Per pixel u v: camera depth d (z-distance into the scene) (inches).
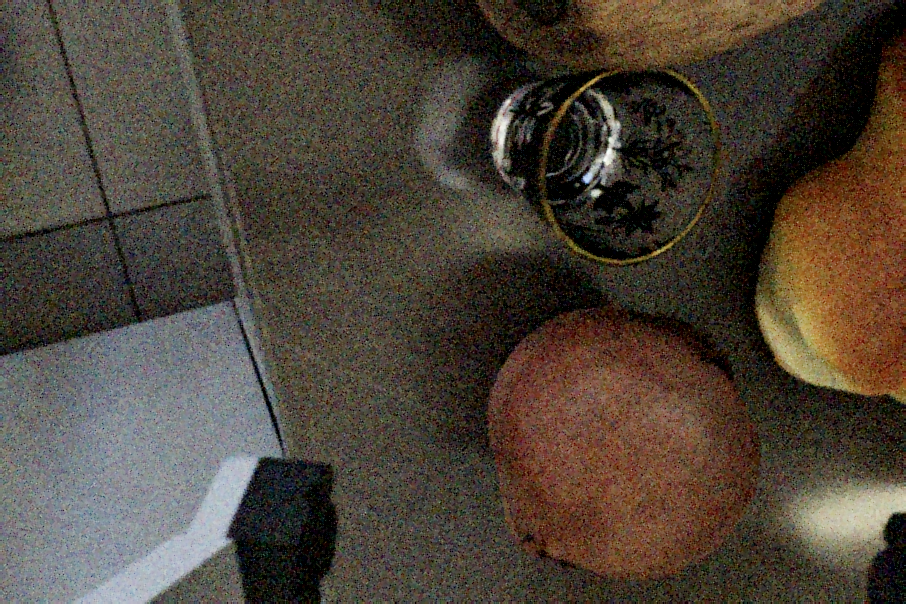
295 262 9.98
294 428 10.48
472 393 11.04
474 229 10.49
